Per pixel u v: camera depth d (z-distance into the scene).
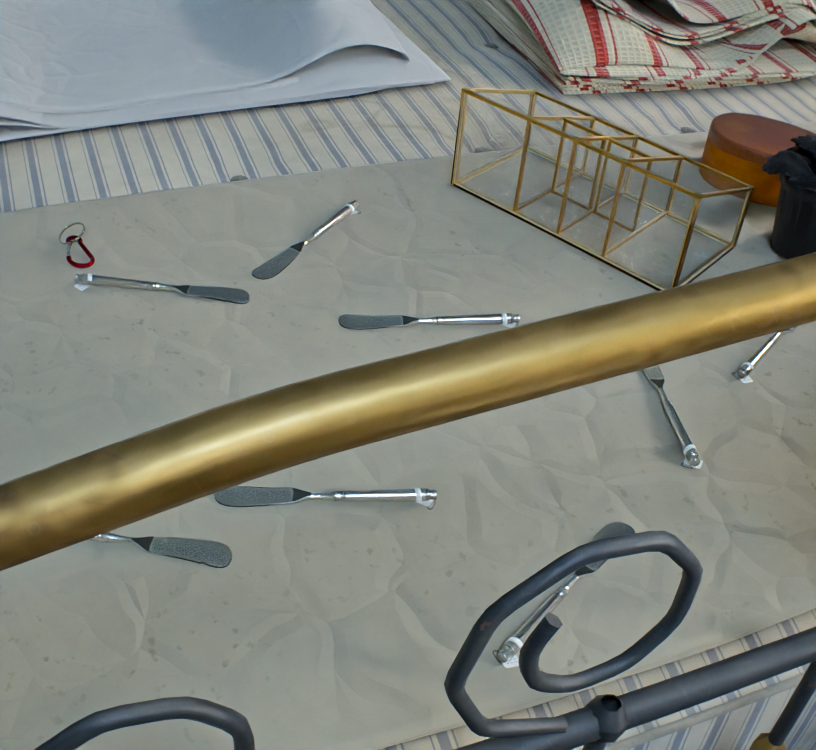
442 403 0.275
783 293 0.304
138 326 0.814
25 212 0.929
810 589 0.662
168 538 0.649
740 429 0.779
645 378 0.817
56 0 1.270
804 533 0.700
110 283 0.845
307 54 1.155
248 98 1.121
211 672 0.581
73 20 1.262
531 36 1.280
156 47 1.198
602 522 0.695
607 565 0.666
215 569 0.638
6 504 0.249
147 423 0.731
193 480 0.259
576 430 0.763
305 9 1.191
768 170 0.929
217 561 0.640
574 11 1.246
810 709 0.666
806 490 0.733
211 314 0.833
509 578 0.652
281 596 0.627
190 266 0.882
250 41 1.219
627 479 0.728
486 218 0.980
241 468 0.262
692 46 1.304
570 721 0.449
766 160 0.946
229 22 1.277
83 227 0.895
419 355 0.278
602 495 0.714
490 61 1.281
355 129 1.104
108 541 0.642
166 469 0.256
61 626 0.595
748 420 0.788
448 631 0.617
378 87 1.168
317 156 1.053
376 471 0.715
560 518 0.695
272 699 0.571
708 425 0.780
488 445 0.744
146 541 0.645
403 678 0.589
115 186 0.979
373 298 0.867
